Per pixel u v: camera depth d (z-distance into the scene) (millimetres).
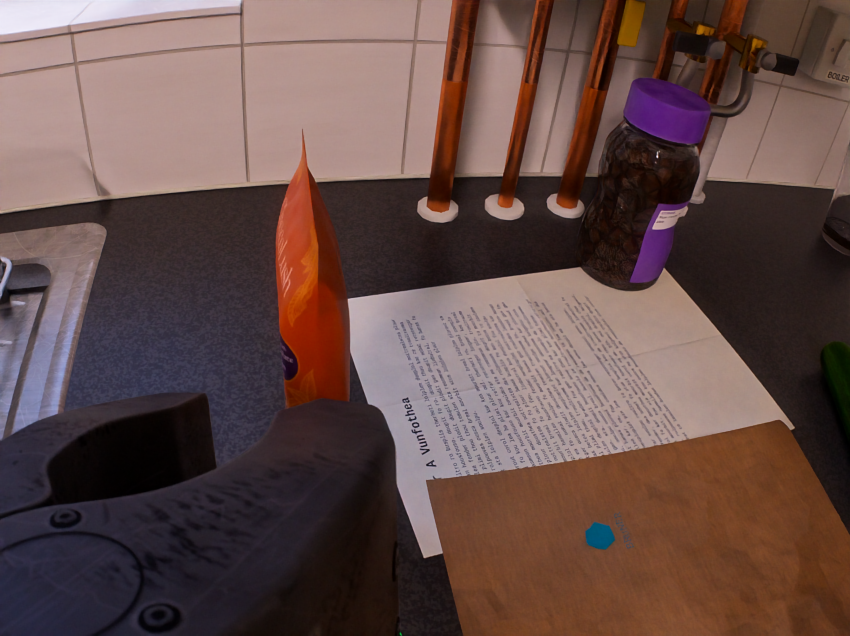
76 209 504
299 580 68
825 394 430
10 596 55
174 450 132
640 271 476
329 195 555
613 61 474
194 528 75
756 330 480
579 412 393
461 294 469
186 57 455
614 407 400
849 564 310
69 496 95
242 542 73
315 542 75
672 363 438
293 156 549
